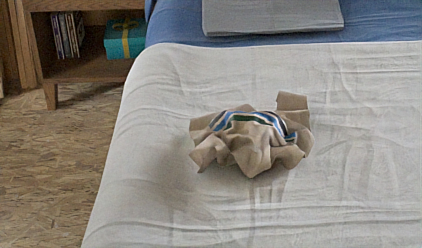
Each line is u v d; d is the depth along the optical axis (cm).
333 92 170.8
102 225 135.0
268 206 140.0
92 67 282.3
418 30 196.1
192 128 157.2
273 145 150.4
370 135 157.7
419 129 159.0
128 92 174.0
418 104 166.3
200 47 188.0
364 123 161.1
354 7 207.9
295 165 148.4
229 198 142.1
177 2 210.3
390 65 179.3
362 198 141.3
